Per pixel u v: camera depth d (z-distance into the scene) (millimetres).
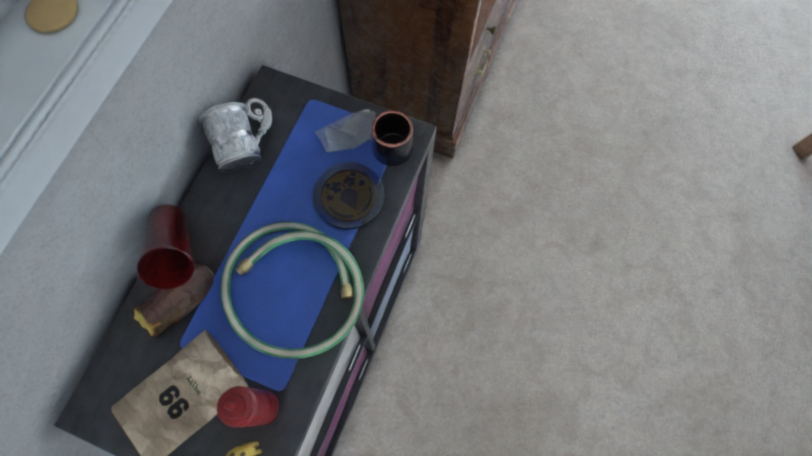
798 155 1905
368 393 1624
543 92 1986
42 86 639
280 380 896
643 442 1580
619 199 1843
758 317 1708
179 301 895
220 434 871
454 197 1842
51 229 738
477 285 1739
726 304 1722
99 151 773
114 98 763
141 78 802
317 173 1025
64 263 788
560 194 1848
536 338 1682
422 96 1642
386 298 1424
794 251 1783
